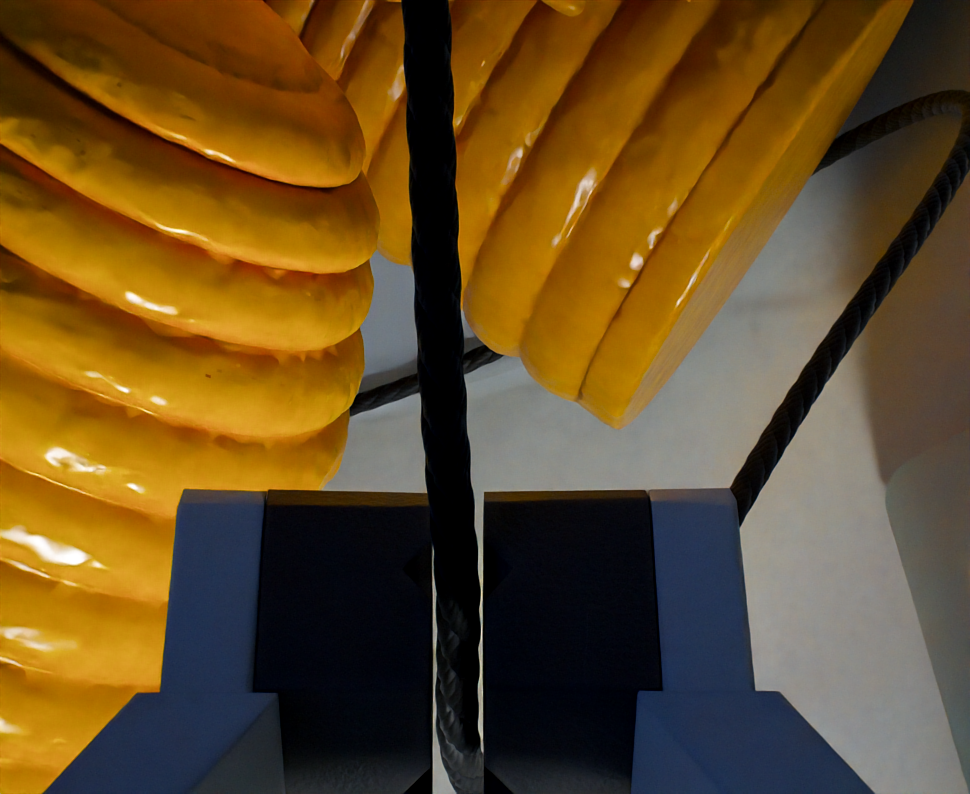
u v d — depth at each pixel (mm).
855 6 294
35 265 212
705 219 288
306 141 222
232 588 159
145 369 214
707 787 149
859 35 292
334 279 227
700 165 287
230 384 218
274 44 226
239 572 159
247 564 160
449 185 151
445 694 167
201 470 219
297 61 228
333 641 156
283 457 226
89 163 211
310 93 228
